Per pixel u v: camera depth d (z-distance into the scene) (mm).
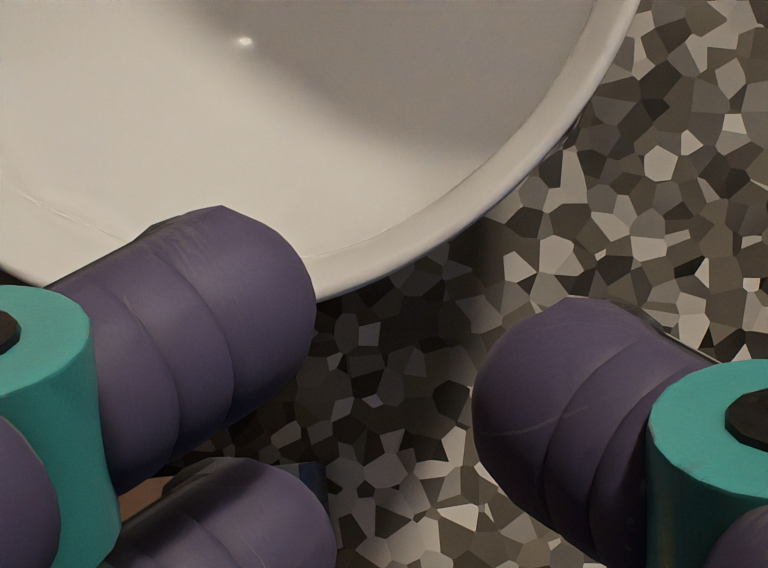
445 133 225
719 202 238
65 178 216
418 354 248
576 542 109
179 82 237
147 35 238
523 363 111
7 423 91
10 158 208
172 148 231
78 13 233
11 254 189
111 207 216
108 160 224
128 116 231
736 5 240
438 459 246
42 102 223
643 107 242
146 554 111
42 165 214
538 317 114
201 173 228
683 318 238
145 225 214
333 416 251
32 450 91
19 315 98
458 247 248
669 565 100
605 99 244
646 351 108
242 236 108
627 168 242
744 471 96
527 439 109
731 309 236
